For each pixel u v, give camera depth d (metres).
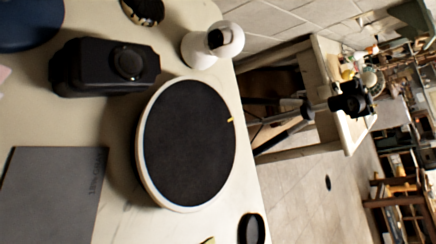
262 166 1.795
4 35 0.268
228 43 0.464
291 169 2.112
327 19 1.158
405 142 5.428
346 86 0.808
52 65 0.296
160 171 0.337
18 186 0.252
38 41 0.293
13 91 0.273
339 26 1.353
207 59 0.491
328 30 1.385
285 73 2.119
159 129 0.356
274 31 1.118
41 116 0.285
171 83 0.399
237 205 0.489
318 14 1.049
